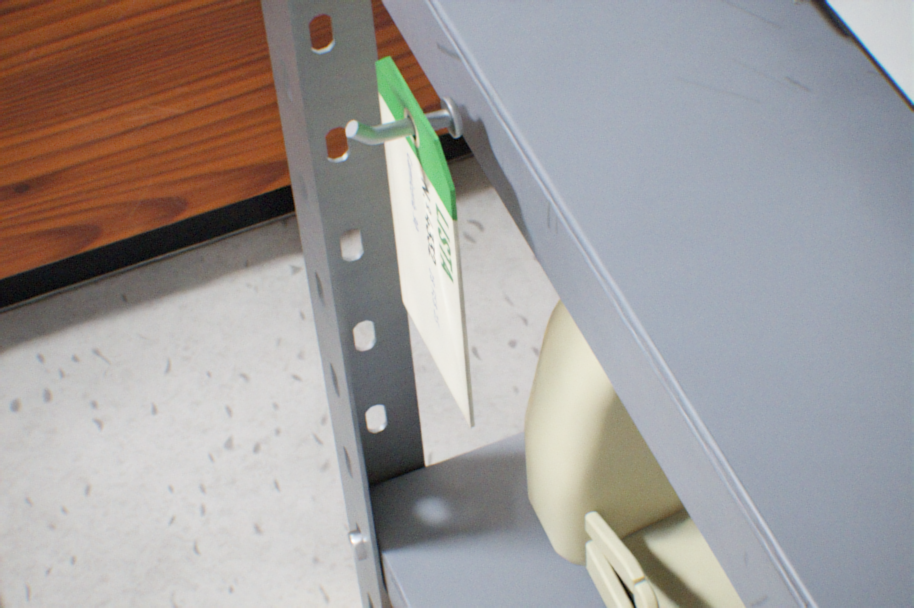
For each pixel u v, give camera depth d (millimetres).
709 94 463
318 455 1505
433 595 838
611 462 775
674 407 416
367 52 711
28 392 1558
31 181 1467
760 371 413
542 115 462
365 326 1580
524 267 1608
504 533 855
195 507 1482
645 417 437
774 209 440
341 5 693
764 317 422
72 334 1591
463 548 851
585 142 456
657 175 449
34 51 1392
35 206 1485
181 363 1567
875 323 419
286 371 1556
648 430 438
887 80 450
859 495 393
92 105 1441
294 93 679
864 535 387
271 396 1542
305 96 668
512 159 469
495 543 852
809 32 474
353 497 853
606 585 794
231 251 1637
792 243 434
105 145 1470
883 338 416
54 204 1490
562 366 764
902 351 414
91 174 1484
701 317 423
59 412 1544
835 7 446
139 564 1453
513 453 881
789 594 387
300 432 1519
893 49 428
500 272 1606
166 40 1427
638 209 443
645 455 780
